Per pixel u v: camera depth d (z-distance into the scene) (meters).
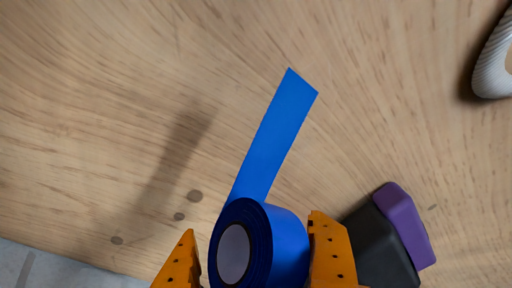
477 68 0.107
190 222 0.204
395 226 0.162
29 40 0.092
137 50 0.095
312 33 0.092
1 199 0.164
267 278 0.080
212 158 0.156
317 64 0.100
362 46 0.097
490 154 0.144
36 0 0.085
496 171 0.154
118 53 0.096
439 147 0.136
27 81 0.102
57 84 0.104
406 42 0.098
